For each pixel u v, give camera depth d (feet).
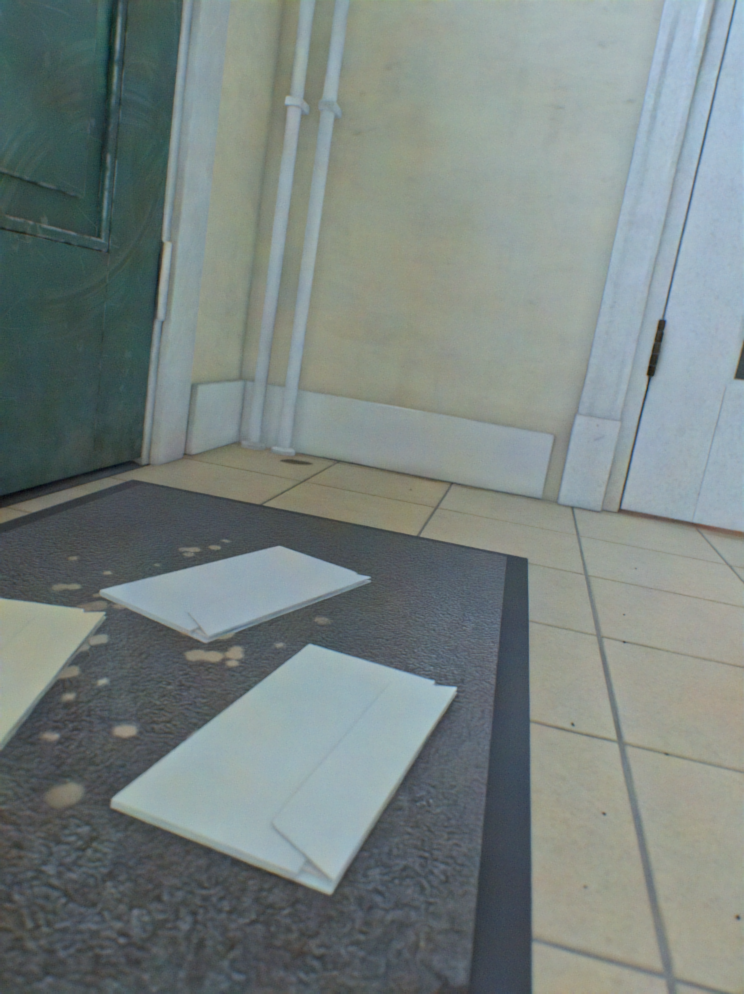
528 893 1.161
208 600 2.023
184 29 3.209
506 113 4.017
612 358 4.084
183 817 1.168
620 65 3.873
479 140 4.067
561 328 4.152
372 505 3.529
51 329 2.741
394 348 4.350
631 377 4.126
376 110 4.143
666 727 1.793
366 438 4.428
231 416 4.413
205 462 3.896
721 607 2.808
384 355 4.368
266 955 0.961
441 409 4.358
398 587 2.405
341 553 2.661
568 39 3.899
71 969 0.898
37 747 1.307
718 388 4.055
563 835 1.329
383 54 4.086
